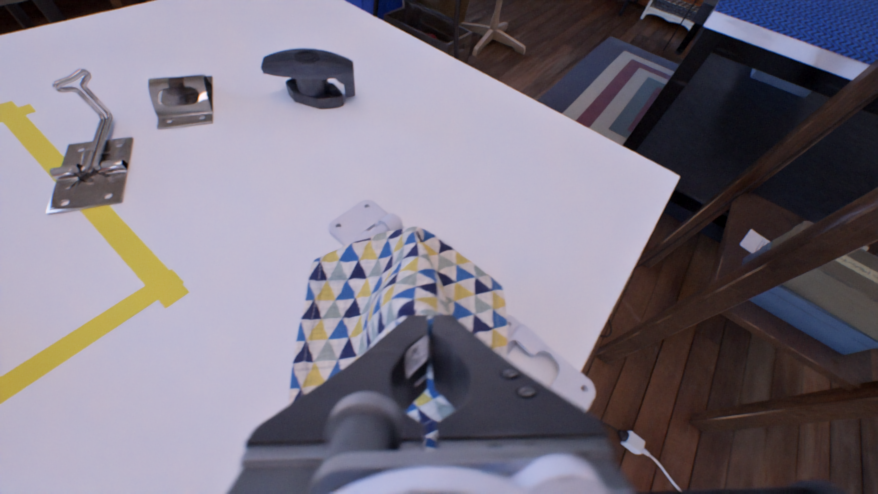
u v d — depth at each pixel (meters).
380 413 0.070
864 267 0.584
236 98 0.370
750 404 0.784
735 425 0.820
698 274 1.233
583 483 0.052
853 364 0.622
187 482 0.181
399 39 0.488
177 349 0.218
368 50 0.461
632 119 1.770
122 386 0.203
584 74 1.989
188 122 0.336
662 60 2.223
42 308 0.223
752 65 0.835
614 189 0.356
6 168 0.283
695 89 1.554
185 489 0.180
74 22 0.417
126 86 0.360
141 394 0.202
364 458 0.057
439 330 0.136
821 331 0.628
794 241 0.512
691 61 0.899
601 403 0.932
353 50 0.456
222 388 0.209
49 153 0.296
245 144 0.331
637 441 0.859
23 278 0.233
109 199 0.274
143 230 0.264
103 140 0.303
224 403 0.204
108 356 0.211
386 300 0.188
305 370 0.219
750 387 1.009
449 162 0.351
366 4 1.954
